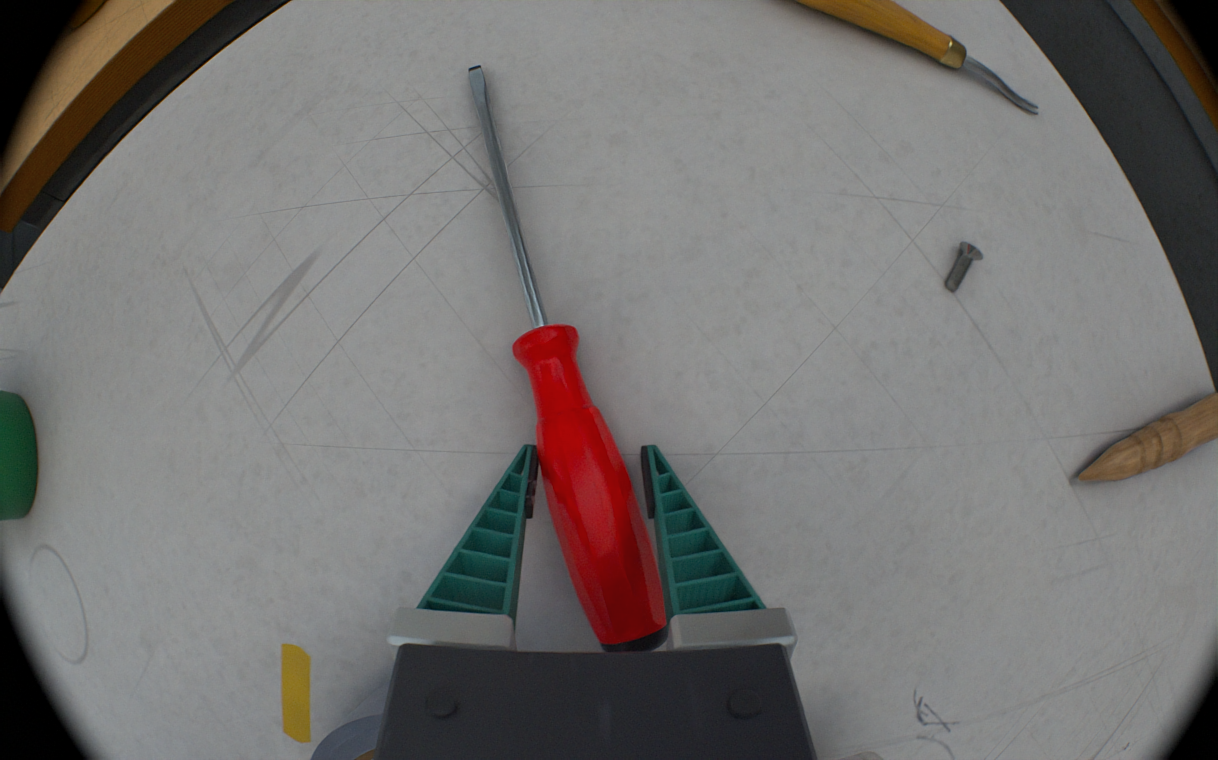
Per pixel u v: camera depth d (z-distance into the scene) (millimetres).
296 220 222
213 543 205
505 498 177
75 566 201
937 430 214
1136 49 324
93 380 213
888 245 222
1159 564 206
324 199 223
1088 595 205
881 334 218
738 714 97
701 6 235
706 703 100
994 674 201
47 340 215
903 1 239
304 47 233
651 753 90
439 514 209
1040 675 201
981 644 203
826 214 223
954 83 233
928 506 210
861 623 205
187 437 211
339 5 236
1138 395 216
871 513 210
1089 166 230
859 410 214
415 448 212
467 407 213
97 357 214
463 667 105
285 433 211
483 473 211
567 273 219
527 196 223
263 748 194
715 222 222
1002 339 218
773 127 227
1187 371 218
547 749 90
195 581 203
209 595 203
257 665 199
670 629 131
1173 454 195
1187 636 200
